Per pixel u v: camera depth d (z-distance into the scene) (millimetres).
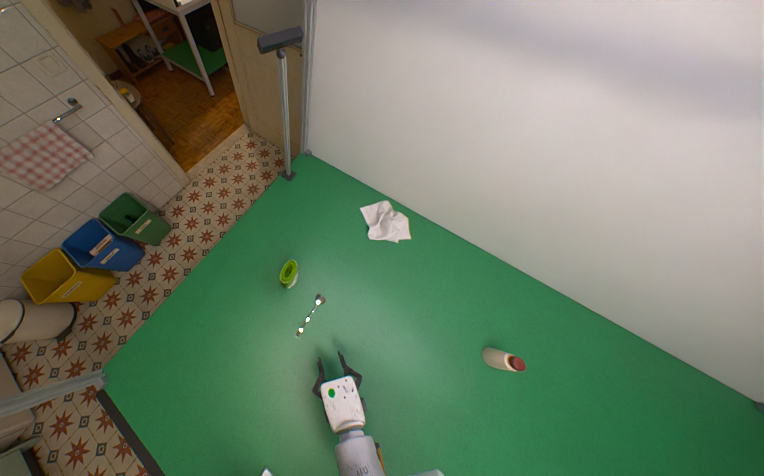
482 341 758
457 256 895
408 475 616
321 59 717
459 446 640
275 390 713
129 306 1569
